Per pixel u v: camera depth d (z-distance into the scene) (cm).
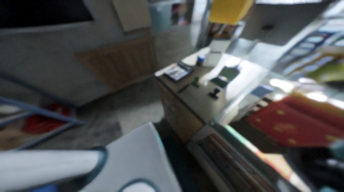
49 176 16.7
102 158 26.8
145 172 24.8
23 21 73.1
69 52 97.1
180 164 71.3
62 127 112.5
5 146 95.7
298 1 32.3
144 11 109.0
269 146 24.1
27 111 85.4
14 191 14.0
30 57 86.4
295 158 26.5
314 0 30.6
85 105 142.5
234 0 39.8
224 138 29.9
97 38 102.6
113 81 138.8
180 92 42.9
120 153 27.9
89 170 23.9
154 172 24.7
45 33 82.8
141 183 23.6
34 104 90.1
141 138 30.3
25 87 93.5
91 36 99.0
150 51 144.4
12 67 85.1
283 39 38.6
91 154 24.6
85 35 96.1
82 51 102.1
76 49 98.6
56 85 108.0
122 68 134.3
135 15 105.9
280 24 36.9
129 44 119.0
